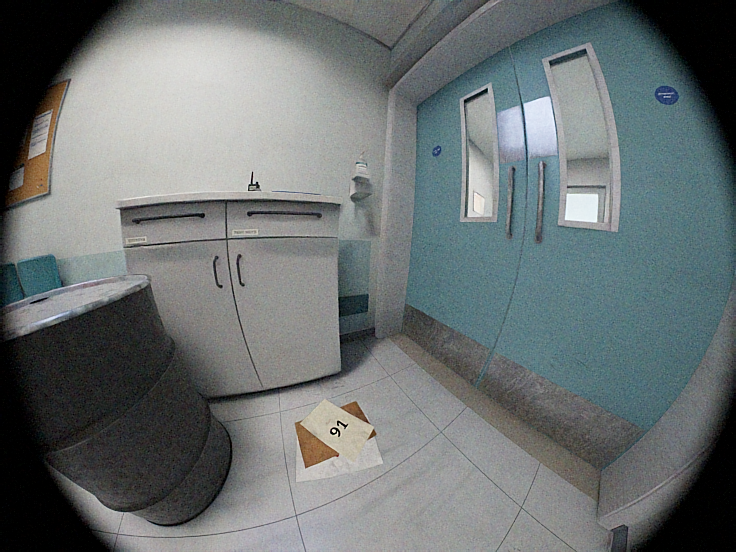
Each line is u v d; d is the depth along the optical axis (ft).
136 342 0.465
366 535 0.571
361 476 1.186
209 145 1.586
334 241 2.118
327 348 2.455
